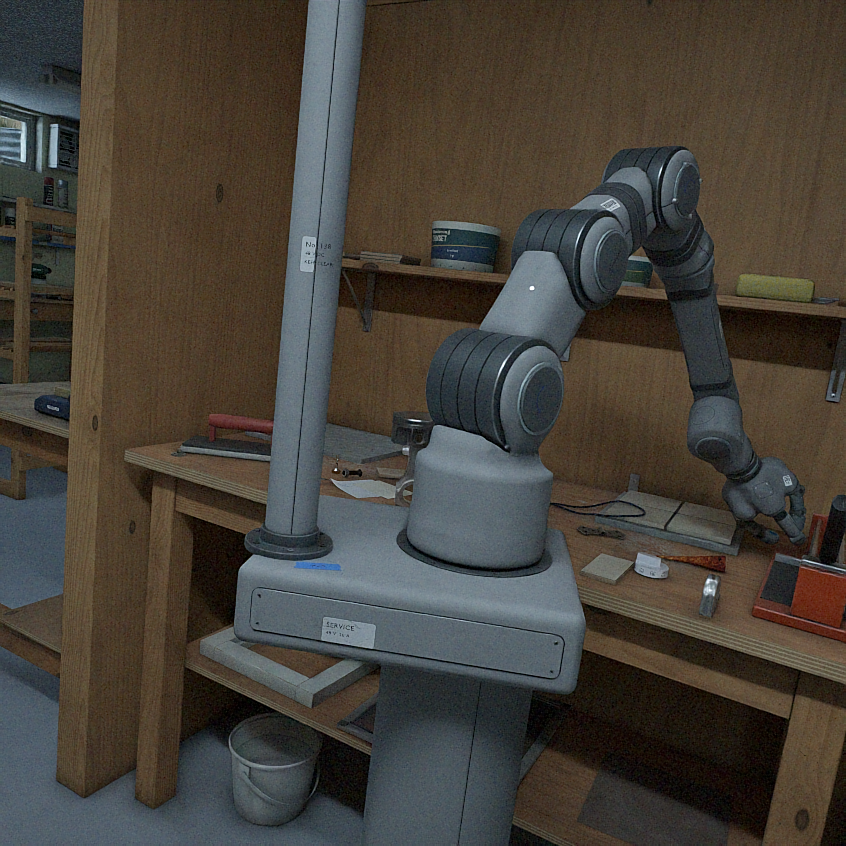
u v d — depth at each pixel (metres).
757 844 1.272
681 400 1.568
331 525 0.849
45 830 1.554
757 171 1.457
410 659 0.696
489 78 1.714
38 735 1.855
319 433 0.736
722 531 1.354
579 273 0.793
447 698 0.751
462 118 1.756
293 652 1.738
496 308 0.796
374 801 0.820
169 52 1.486
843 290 1.404
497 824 0.799
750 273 1.480
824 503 1.453
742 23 1.447
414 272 1.659
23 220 3.343
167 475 1.525
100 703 1.645
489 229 1.619
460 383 0.755
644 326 1.592
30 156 5.446
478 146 1.743
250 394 1.873
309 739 1.762
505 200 1.722
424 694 0.758
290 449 0.727
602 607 1.048
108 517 1.569
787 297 1.344
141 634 1.710
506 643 0.681
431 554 0.772
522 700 0.785
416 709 0.765
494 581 0.736
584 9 1.594
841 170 1.388
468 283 1.788
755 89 1.446
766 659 0.947
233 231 1.722
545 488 0.774
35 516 3.378
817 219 1.414
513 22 1.674
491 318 0.793
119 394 1.535
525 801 1.311
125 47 1.402
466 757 0.761
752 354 1.492
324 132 0.676
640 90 1.552
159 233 1.546
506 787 0.796
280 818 1.641
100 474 1.532
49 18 3.186
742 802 1.381
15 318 3.440
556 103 1.642
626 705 1.689
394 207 1.870
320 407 0.730
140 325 1.548
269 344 1.899
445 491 0.756
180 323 1.638
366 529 0.849
